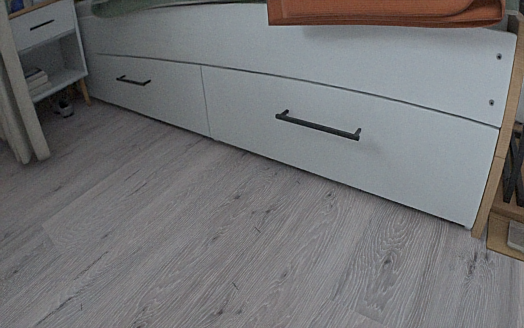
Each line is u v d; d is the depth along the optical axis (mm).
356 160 751
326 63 700
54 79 1466
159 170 981
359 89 674
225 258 676
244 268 649
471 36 477
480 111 516
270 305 570
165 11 962
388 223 701
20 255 700
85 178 984
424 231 662
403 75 597
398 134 655
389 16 531
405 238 656
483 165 548
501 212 640
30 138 989
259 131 916
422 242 637
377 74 633
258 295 591
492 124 508
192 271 652
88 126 1333
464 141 560
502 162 517
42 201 896
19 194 939
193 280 632
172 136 1156
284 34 736
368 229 696
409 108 616
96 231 771
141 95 1250
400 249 634
